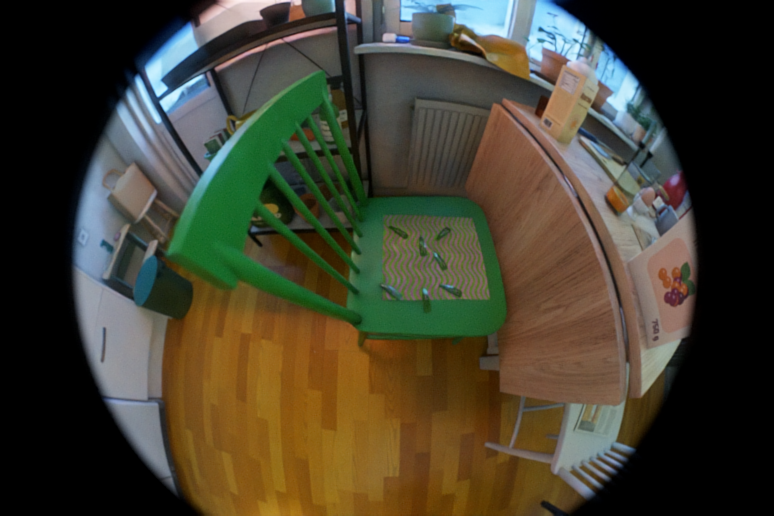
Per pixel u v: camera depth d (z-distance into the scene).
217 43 0.159
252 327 0.838
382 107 0.693
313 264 0.988
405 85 0.595
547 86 0.336
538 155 0.319
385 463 0.577
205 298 0.894
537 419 0.607
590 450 0.198
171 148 0.734
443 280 0.464
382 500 0.474
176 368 0.681
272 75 0.490
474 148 0.758
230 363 0.748
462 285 0.459
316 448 0.600
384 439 0.633
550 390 0.263
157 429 0.360
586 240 0.225
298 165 0.253
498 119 0.443
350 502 0.462
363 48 0.338
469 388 0.722
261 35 0.181
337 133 0.366
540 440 0.547
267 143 0.181
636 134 0.305
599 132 0.511
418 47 0.331
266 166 0.188
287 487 0.473
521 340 0.404
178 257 0.081
